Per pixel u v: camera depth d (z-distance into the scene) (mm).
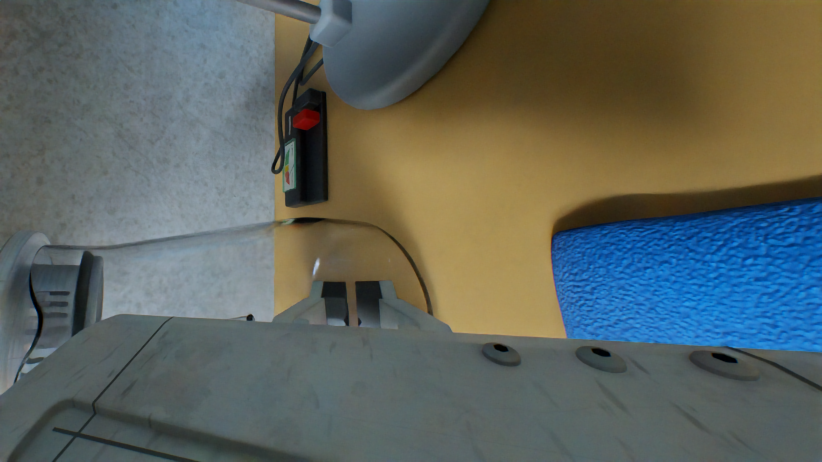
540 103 146
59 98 302
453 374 55
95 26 323
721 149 101
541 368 52
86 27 319
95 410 67
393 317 94
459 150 180
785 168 91
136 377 72
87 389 72
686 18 108
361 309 105
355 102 242
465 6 164
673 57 111
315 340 72
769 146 93
